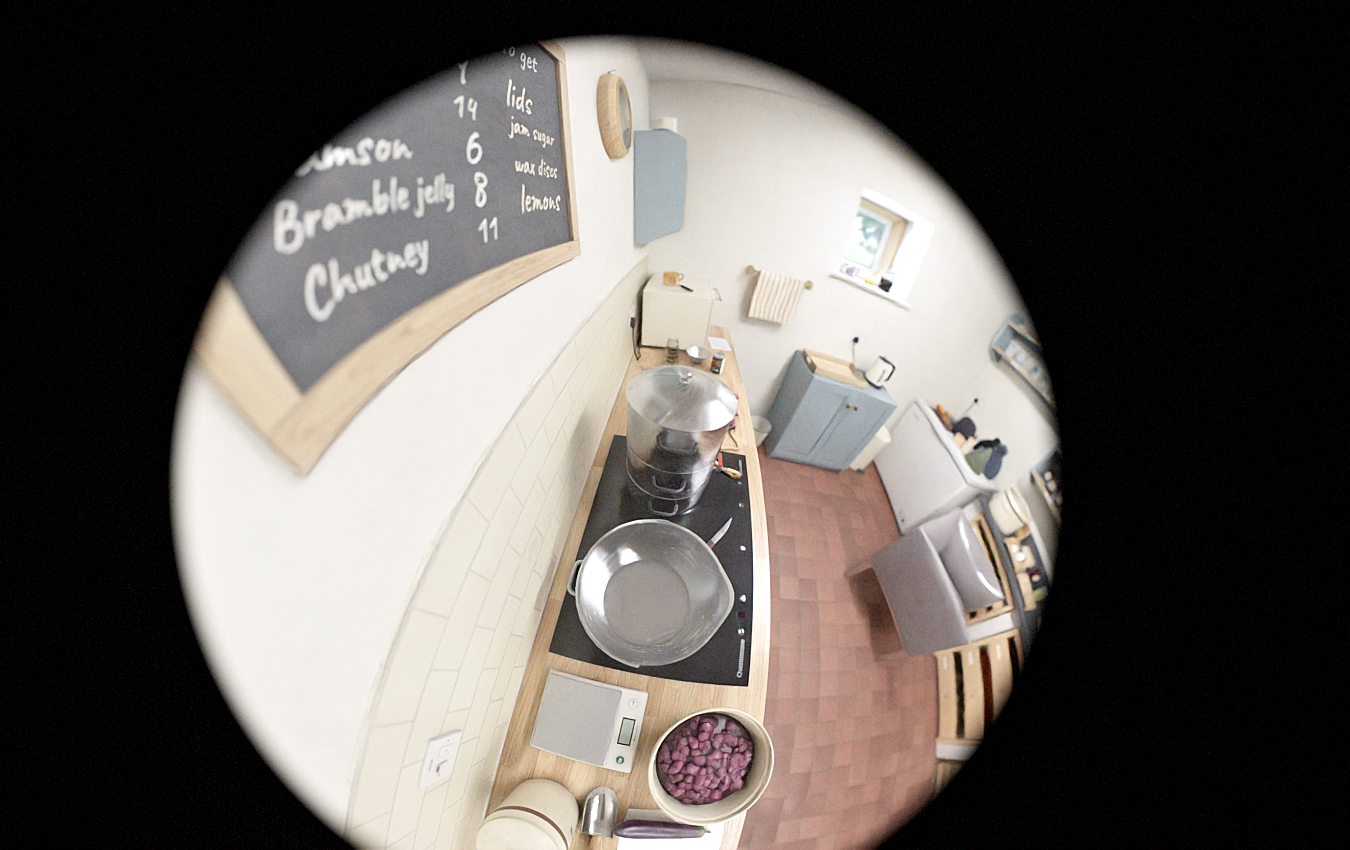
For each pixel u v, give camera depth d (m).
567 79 0.162
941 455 1.178
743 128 0.604
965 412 1.183
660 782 0.347
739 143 0.685
